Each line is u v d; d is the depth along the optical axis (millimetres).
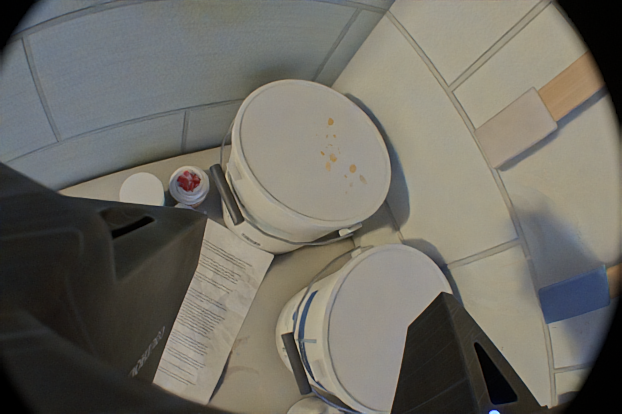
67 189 406
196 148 523
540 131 197
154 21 237
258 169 321
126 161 450
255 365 431
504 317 316
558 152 216
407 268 348
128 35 235
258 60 373
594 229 189
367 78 432
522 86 231
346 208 345
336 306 298
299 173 338
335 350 281
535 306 270
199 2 241
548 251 249
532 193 258
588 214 194
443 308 67
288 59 395
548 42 180
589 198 191
